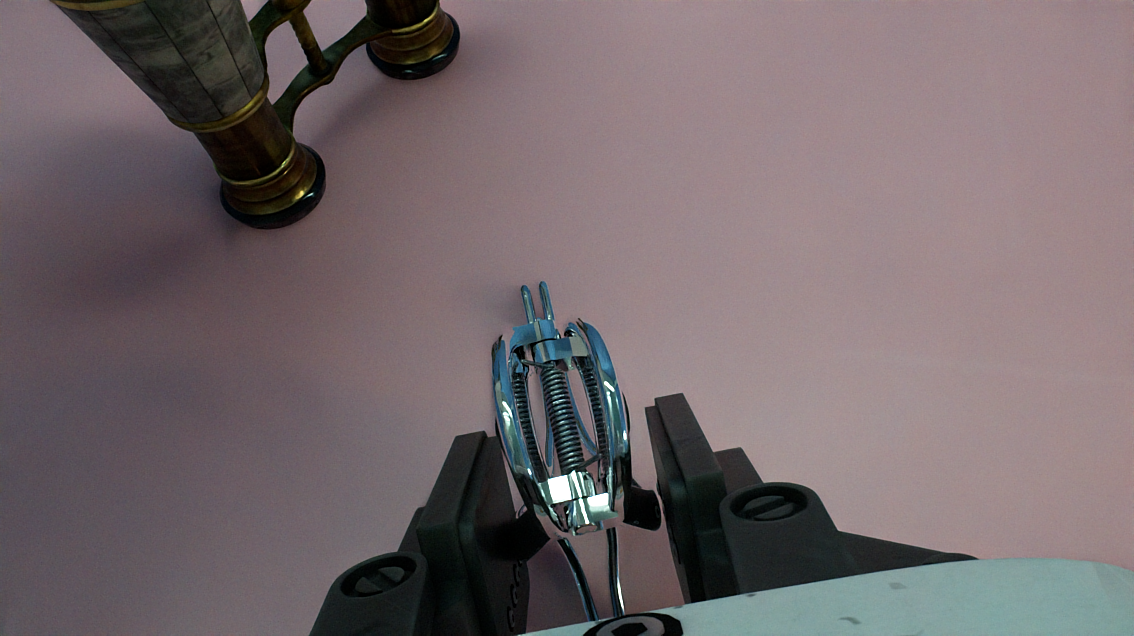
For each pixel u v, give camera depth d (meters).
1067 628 0.053
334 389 0.182
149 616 0.159
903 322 0.180
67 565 0.166
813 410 0.171
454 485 0.115
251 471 0.174
